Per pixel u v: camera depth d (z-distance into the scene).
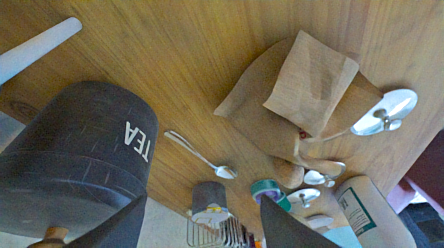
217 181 0.307
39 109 0.172
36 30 0.126
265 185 0.308
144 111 0.167
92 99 0.138
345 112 0.179
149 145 0.161
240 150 0.249
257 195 0.313
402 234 0.268
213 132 0.218
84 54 0.140
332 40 0.151
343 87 0.139
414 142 0.277
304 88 0.133
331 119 0.189
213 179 0.301
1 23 0.121
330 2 0.131
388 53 0.164
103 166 0.109
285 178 0.232
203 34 0.138
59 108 0.127
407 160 0.317
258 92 0.177
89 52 0.140
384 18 0.142
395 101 0.194
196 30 0.136
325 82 0.135
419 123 0.244
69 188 0.094
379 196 0.307
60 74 0.150
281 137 0.172
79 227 0.116
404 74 0.183
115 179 0.111
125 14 0.124
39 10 0.118
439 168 1.217
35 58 0.090
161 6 0.123
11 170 0.089
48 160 0.096
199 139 0.225
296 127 0.166
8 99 0.162
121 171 0.117
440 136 1.377
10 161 0.093
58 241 0.108
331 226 0.603
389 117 0.203
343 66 0.134
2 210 0.096
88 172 0.102
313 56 0.131
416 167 1.288
